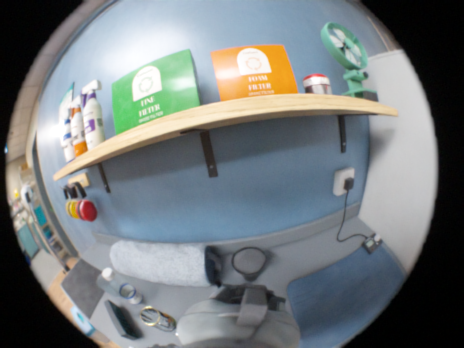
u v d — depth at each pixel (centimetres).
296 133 33.0
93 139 23.4
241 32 25.4
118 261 28.5
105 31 21.0
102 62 27.1
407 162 11.1
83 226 52.4
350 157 33.4
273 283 27.8
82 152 25.3
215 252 43.5
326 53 24.2
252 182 37.3
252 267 27.9
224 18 23.7
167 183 38.7
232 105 14.6
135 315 16.3
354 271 16.7
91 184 41.5
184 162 36.7
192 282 26.2
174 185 38.7
